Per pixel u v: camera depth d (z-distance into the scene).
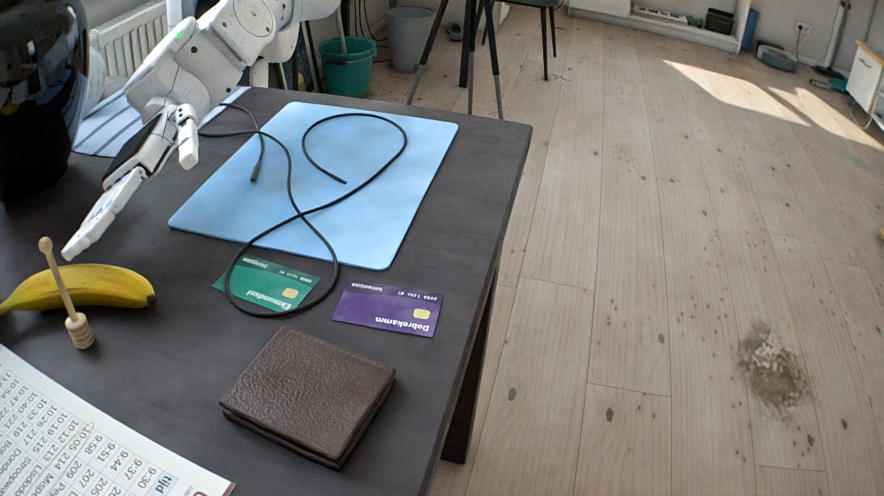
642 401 1.388
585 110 2.710
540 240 1.877
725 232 2.001
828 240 2.027
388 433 0.411
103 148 0.703
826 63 4.002
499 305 1.630
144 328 0.466
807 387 1.430
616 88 2.986
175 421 0.397
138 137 0.508
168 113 0.522
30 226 0.562
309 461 0.386
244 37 0.614
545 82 2.948
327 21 2.708
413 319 0.503
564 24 3.884
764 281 1.793
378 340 0.482
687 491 1.182
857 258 1.948
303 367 0.428
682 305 1.677
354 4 2.904
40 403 0.384
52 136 0.563
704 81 3.276
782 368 1.487
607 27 3.955
